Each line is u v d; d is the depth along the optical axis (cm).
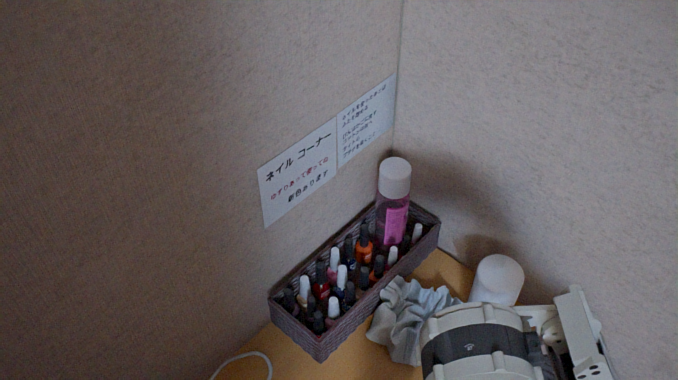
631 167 64.3
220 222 69.1
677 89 55.3
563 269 81.2
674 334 71.9
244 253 76.5
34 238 48.8
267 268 83.1
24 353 53.9
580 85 63.6
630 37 56.2
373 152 91.3
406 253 92.3
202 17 51.8
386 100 85.7
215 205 66.8
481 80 73.9
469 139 81.2
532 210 79.6
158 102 52.7
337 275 86.5
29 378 56.0
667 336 73.0
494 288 77.2
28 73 41.2
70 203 50.2
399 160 88.1
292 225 82.7
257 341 85.7
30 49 40.5
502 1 65.1
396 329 83.7
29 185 45.9
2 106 40.8
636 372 80.9
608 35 57.9
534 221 80.5
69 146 47.3
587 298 80.7
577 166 70.0
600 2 56.6
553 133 70.0
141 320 66.2
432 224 95.0
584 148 67.8
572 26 60.4
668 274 67.9
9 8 37.7
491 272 78.4
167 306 68.8
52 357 57.3
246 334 87.9
